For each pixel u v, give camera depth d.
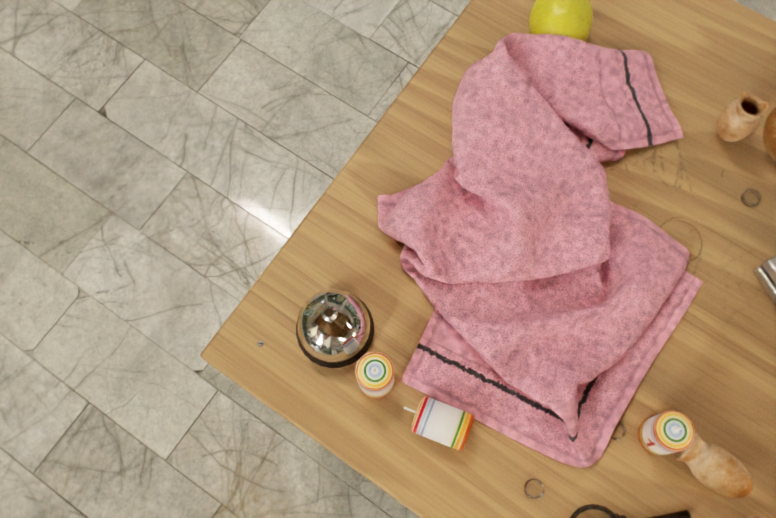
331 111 1.858
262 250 1.749
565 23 0.909
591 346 0.835
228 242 1.757
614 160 0.916
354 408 0.837
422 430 0.797
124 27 1.950
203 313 1.705
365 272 0.887
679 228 0.894
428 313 0.869
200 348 1.680
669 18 0.984
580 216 0.865
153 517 1.571
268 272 0.890
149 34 1.941
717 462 0.770
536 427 0.822
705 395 0.832
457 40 0.982
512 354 0.835
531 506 0.800
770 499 0.797
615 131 0.907
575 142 0.891
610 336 0.834
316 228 0.905
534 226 0.849
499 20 0.990
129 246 1.761
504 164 0.878
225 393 1.648
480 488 0.808
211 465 1.600
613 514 0.785
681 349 0.849
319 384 0.847
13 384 1.666
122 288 1.729
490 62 0.901
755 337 0.851
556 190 0.864
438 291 0.861
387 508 1.564
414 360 0.848
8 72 1.917
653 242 0.870
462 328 0.839
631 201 0.906
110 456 1.612
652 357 0.841
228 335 0.867
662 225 0.895
